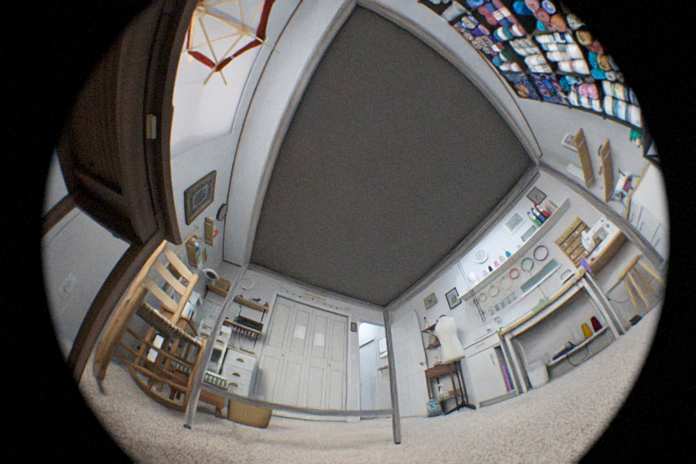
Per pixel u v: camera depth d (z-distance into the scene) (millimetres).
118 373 342
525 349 1511
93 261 367
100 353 227
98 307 133
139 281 557
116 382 234
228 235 2630
